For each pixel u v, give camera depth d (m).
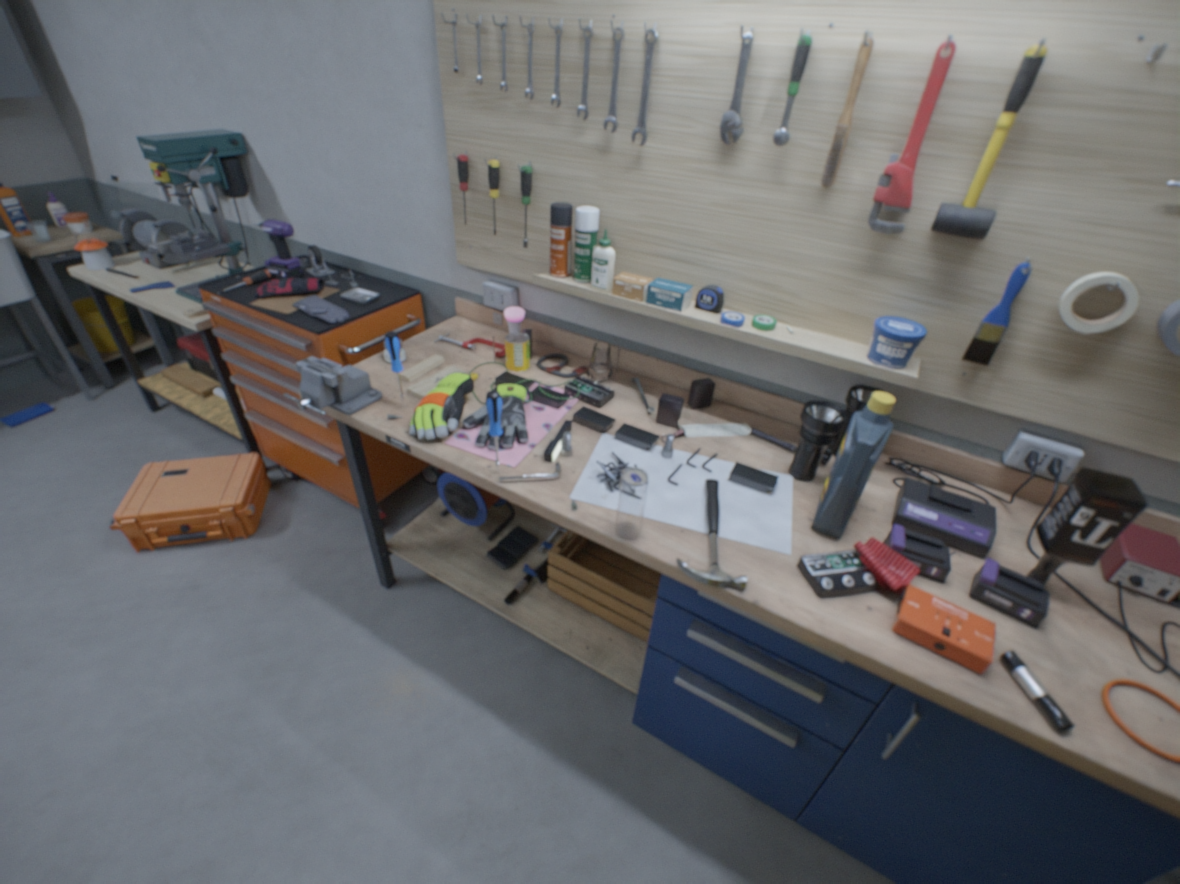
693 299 1.533
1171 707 0.931
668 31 1.243
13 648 1.870
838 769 1.275
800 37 1.077
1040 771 0.988
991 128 1.046
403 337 2.109
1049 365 1.184
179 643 1.914
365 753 1.654
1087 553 1.024
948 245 1.171
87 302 3.205
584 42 1.347
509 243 1.764
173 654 1.880
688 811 1.571
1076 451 1.233
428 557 2.024
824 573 1.097
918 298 1.249
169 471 2.345
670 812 1.567
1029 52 0.950
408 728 1.720
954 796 1.127
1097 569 1.180
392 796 1.565
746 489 1.336
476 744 1.691
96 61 2.494
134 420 2.946
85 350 3.033
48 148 2.927
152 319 3.238
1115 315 1.064
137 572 2.148
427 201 1.897
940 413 1.378
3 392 3.099
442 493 2.103
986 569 1.081
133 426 2.903
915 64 1.057
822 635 1.017
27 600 2.023
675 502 1.285
